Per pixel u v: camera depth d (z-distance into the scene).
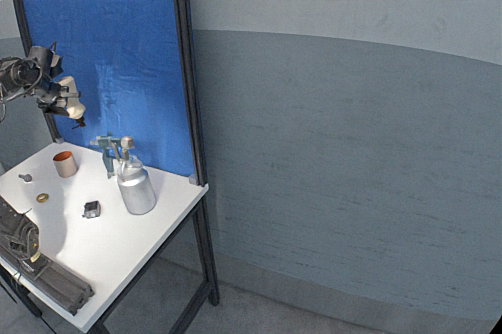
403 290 1.061
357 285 1.146
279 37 0.784
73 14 0.918
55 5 0.938
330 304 1.280
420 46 0.648
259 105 0.916
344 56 0.740
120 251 0.789
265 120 0.935
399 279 1.040
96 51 0.962
